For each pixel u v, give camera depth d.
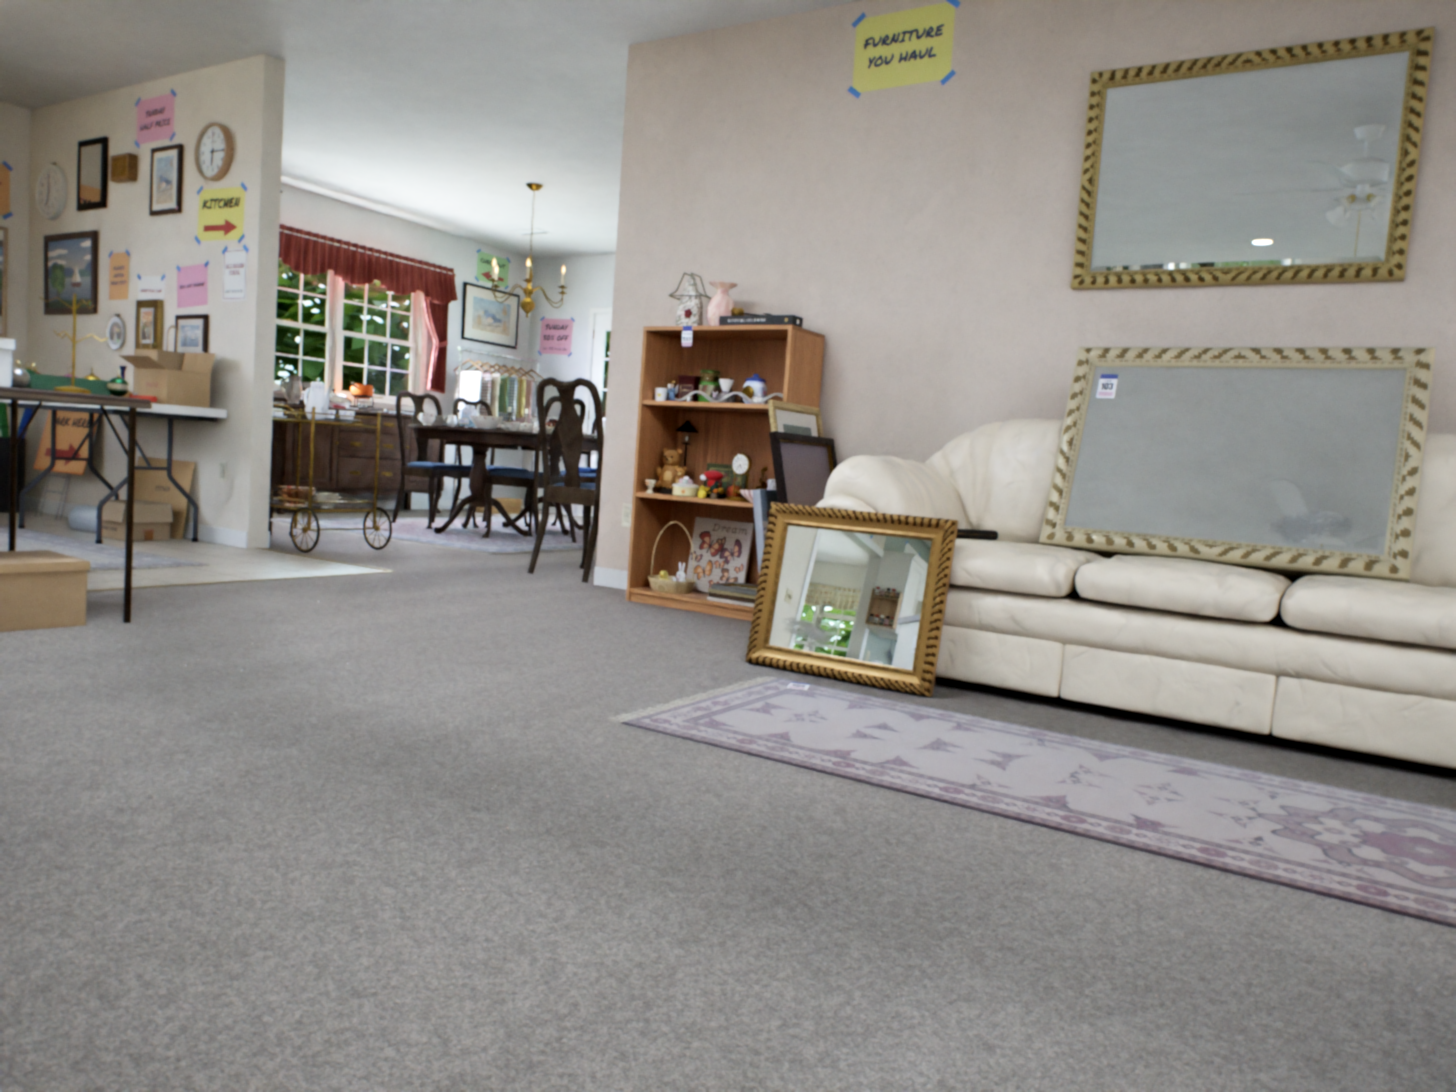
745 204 4.641
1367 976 1.458
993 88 4.033
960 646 3.173
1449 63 3.263
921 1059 1.170
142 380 5.507
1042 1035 1.240
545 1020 1.194
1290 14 3.491
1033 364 3.981
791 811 1.979
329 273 8.821
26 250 6.800
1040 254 3.955
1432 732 2.539
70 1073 1.036
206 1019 1.147
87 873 1.492
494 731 2.384
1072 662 3.000
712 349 4.722
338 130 6.697
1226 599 2.747
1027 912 1.592
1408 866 1.898
